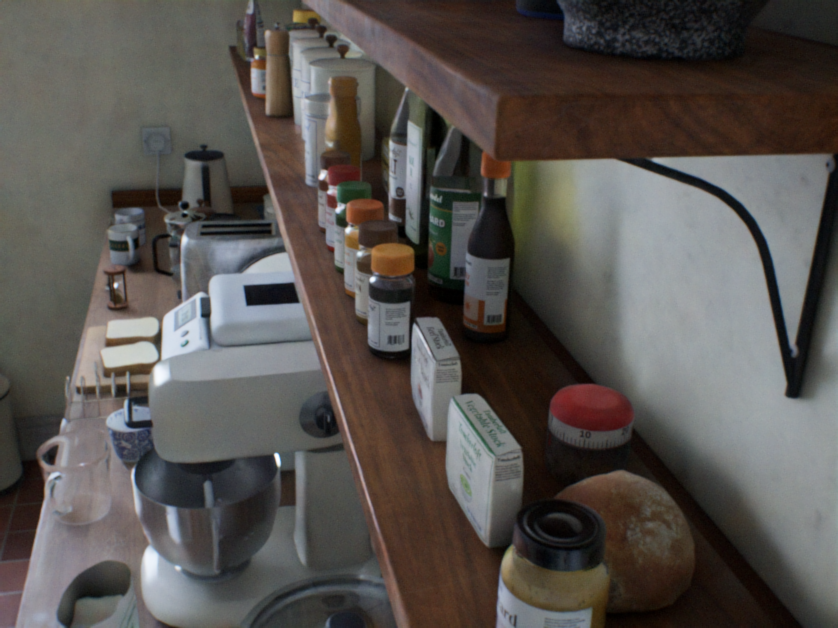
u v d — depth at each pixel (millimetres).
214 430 1230
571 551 489
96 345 2066
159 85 2977
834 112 359
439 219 990
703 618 573
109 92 2951
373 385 844
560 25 545
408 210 1119
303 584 1102
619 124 342
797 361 551
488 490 616
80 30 2863
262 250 2235
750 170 598
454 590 592
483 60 405
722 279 639
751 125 354
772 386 589
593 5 422
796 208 553
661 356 733
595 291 851
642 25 417
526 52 433
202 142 3075
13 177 2985
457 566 614
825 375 536
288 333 1548
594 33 432
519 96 331
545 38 485
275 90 1877
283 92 1881
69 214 3068
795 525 573
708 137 352
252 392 1226
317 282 1070
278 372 1244
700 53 422
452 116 389
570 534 504
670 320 715
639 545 562
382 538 639
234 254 2227
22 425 3299
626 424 686
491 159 868
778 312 534
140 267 2571
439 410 744
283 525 1458
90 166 3025
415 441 757
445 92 398
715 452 662
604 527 508
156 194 3072
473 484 643
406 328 883
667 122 346
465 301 928
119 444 1653
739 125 353
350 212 994
